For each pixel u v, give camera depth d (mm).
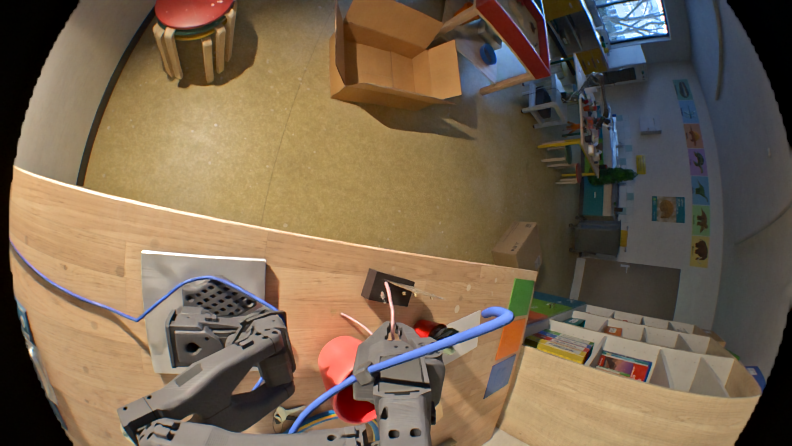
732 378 337
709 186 2370
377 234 1439
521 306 725
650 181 3385
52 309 88
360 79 1273
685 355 670
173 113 740
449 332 386
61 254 110
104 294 153
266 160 1033
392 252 403
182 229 219
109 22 265
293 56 1040
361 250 367
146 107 653
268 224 1062
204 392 108
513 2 1318
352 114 1282
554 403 690
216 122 870
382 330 222
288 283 302
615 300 3490
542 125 2585
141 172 684
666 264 2980
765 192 698
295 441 83
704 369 495
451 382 536
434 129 1666
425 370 127
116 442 112
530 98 2404
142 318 173
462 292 526
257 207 1026
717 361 491
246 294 229
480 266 561
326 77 1165
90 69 303
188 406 95
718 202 2205
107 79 445
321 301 332
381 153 1417
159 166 735
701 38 1375
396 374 124
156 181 733
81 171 458
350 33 1131
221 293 229
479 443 696
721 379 424
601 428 527
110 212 160
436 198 1716
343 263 350
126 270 175
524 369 822
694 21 1310
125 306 171
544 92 2378
